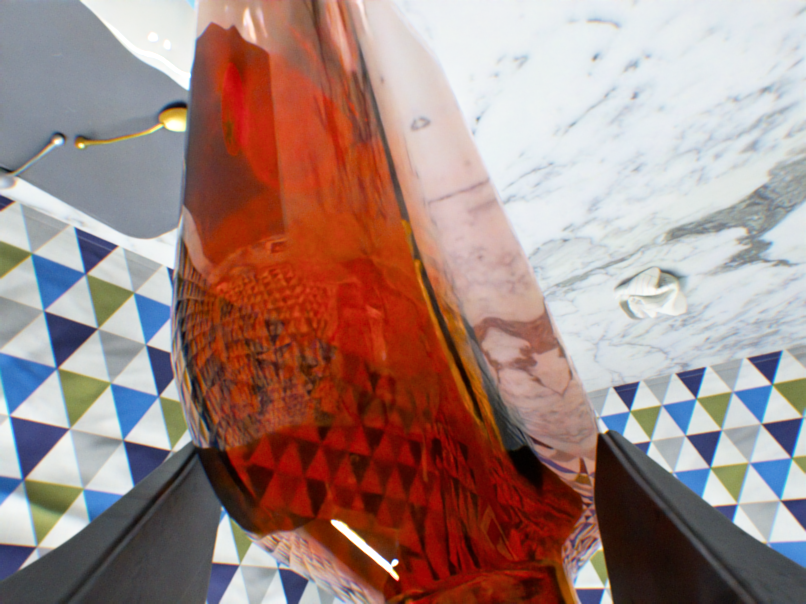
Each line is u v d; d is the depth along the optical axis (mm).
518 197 487
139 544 66
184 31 312
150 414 542
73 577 57
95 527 65
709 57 362
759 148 430
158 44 310
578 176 462
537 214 507
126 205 506
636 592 76
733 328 692
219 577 546
